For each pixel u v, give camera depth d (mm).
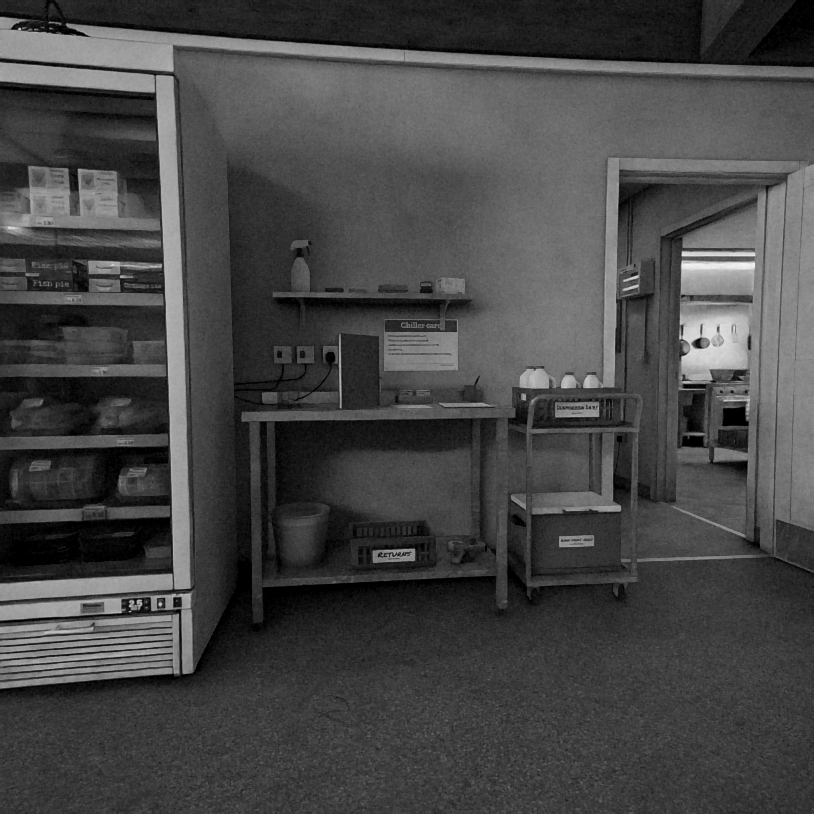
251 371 2684
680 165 2855
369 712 1670
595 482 2918
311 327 2705
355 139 2679
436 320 2770
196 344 1876
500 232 2785
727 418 8028
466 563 2374
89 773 1445
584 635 2148
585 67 2748
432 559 2331
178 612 1900
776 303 3049
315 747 1520
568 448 2891
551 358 2853
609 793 1358
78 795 1373
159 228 1798
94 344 1848
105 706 1726
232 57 2596
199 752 1510
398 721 1627
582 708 1689
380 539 2301
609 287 2850
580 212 2826
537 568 2431
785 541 2967
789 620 2295
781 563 2967
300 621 2278
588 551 2451
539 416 2398
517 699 1732
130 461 2121
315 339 2711
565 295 2842
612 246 2839
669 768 1444
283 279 2677
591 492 2714
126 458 2132
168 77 1703
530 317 2828
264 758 1481
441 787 1374
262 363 2688
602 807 1316
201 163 1994
